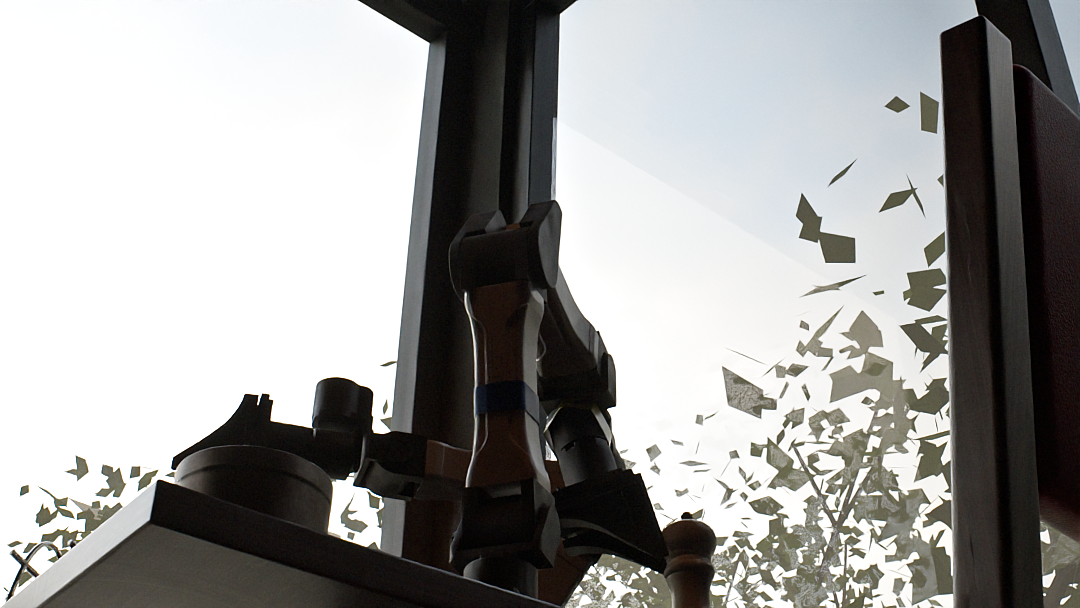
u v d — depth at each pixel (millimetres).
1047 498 718
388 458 1702
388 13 3116
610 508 1453
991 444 691
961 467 696
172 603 988
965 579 663
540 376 1559
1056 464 714
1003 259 753
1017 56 1984
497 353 1317
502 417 1284
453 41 3145
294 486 1020
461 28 3190
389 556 1008
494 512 1238
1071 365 764
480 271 1368
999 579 651
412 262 2779
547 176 2825
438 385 2601
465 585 1040
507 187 2814
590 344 1551
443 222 2831
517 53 3054
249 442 1651
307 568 956
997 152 792
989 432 695
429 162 2921
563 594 1698
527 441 1275
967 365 724
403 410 2551
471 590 1042
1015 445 695
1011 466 685
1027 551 669
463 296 1380
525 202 2748
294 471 1027
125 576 953
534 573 1201
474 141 2955
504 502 1246
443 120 2987
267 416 1677
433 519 2436
